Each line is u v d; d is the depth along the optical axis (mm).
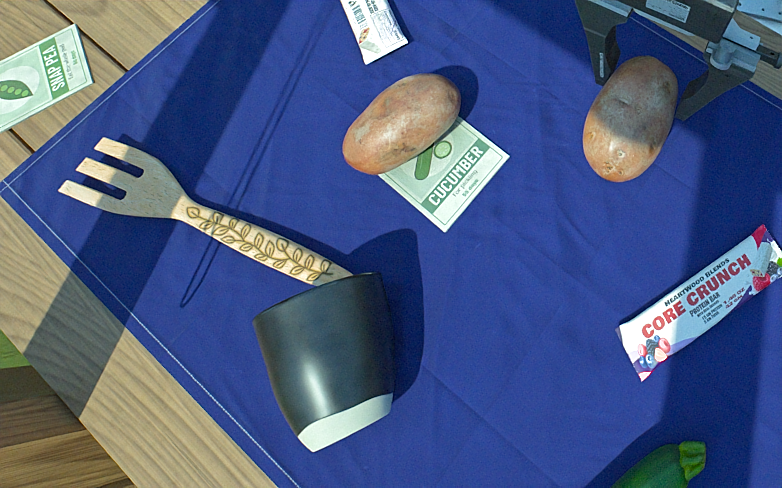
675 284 462
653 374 435
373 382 392
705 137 512
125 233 484
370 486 409
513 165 504
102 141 504
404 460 415
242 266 472
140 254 477
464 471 411
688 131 515
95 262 474
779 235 476
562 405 428
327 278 451
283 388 372
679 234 478
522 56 548
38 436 405
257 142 516
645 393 430
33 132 524
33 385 1066
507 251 474
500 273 467
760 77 537
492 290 462
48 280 471
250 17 569
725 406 426
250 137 518
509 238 478
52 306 462
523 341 446
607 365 438
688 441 397
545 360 440
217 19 569
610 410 426
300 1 576
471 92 533
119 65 556
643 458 394
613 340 445
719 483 407
